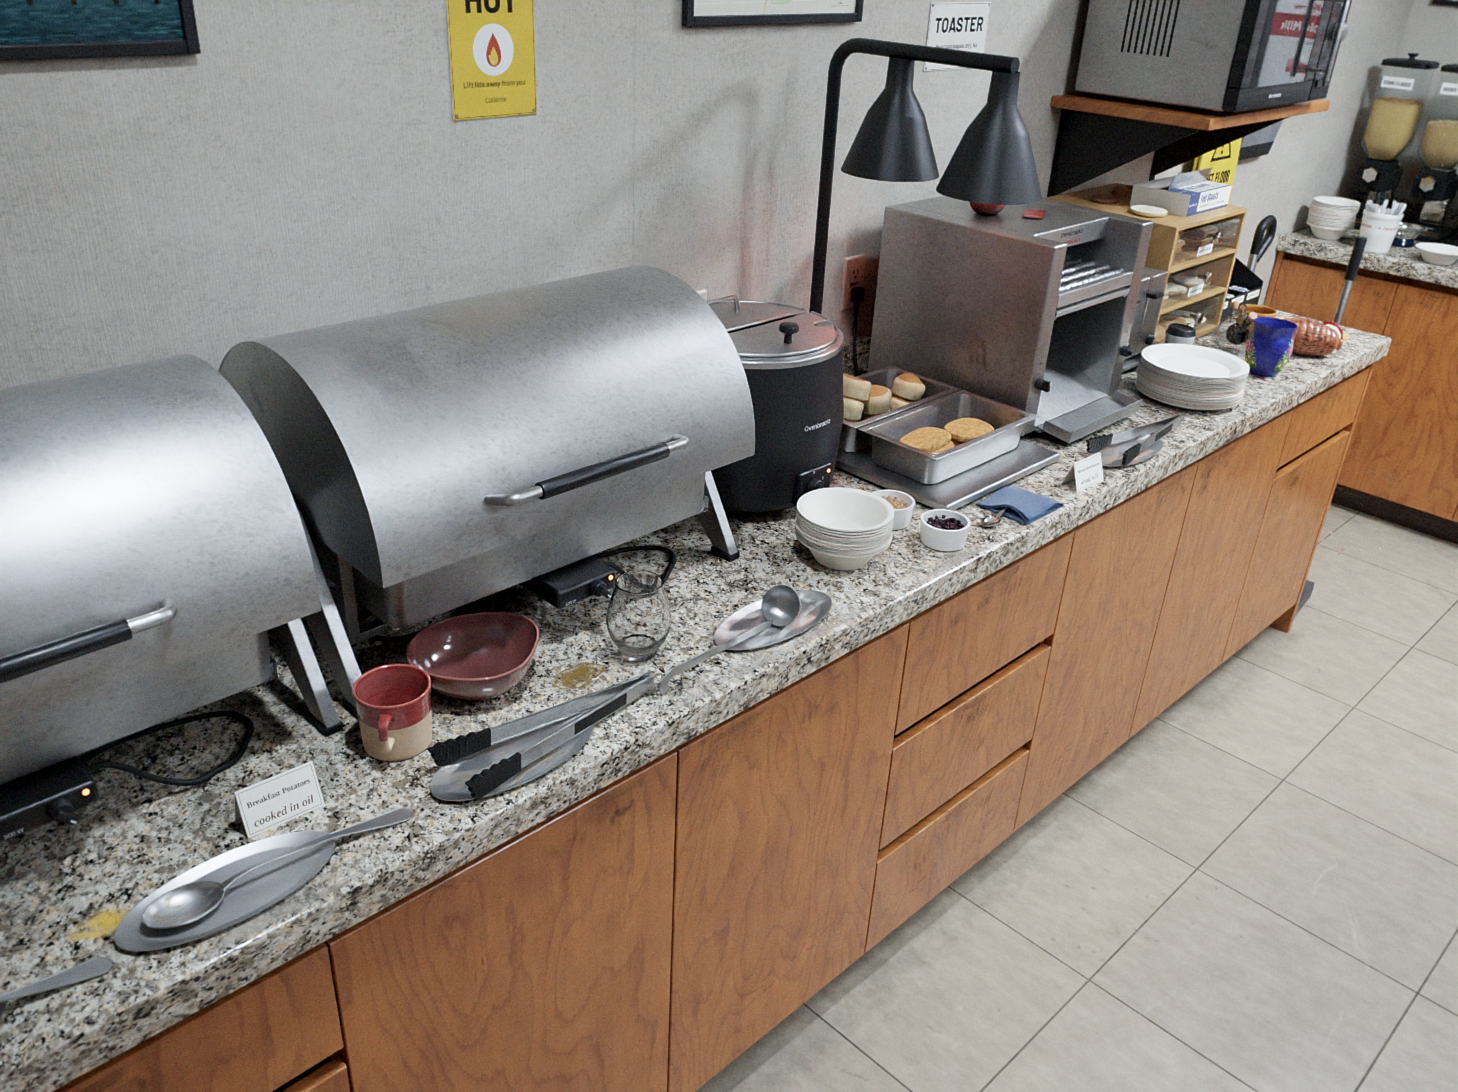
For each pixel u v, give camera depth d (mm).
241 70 1493
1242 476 2700
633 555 1836
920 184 2564
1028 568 2079
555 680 1528
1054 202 2470
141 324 1521
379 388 1345
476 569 1481
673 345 1606
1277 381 2713
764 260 2303
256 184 1559
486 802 1313
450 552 1377
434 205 1755
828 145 2157
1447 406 3895
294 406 1353
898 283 2392
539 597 1711
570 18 1801
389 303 1761
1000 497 2065
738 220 2213
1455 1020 2245
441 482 1353
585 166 1921
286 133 1562
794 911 1930
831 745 1815
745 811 1708
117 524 1134
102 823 1257
